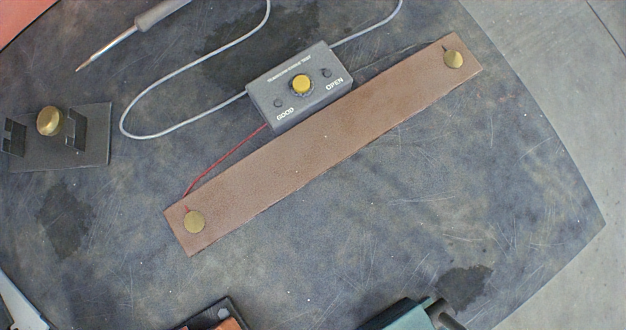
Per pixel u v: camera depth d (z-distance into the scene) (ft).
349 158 1.497
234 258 1.452
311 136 1.472
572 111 4.531
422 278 1.426
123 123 1.539
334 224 1.463
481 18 4.737
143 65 1.575
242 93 1.531
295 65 1.417
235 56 1.566
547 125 1.501
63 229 1.480
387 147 1.500
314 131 1.475
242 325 1.377
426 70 1.502
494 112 1.513
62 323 1.420
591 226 1.433
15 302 1.404
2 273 1.431
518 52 4.659
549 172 1.472
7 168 1.526
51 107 1.482
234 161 1.505
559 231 1.436
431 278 1.425
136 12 1.617
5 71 1.604
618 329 4.077
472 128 1.505
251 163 1.462
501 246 1.435
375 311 1.413
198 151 1.514
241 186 1.451
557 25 4.721
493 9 4.757
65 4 1.645
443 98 1.525
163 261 1.454
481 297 1.408
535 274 1.414
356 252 1.446
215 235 1.426
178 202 1.447
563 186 1.462
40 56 1.605
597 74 4.606
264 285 1.435
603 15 4.755
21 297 1.408
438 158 1.490
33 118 1.534
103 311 1.428
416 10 1.585
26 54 1.611
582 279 4.211
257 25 1.585
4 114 1.567
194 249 1.420
